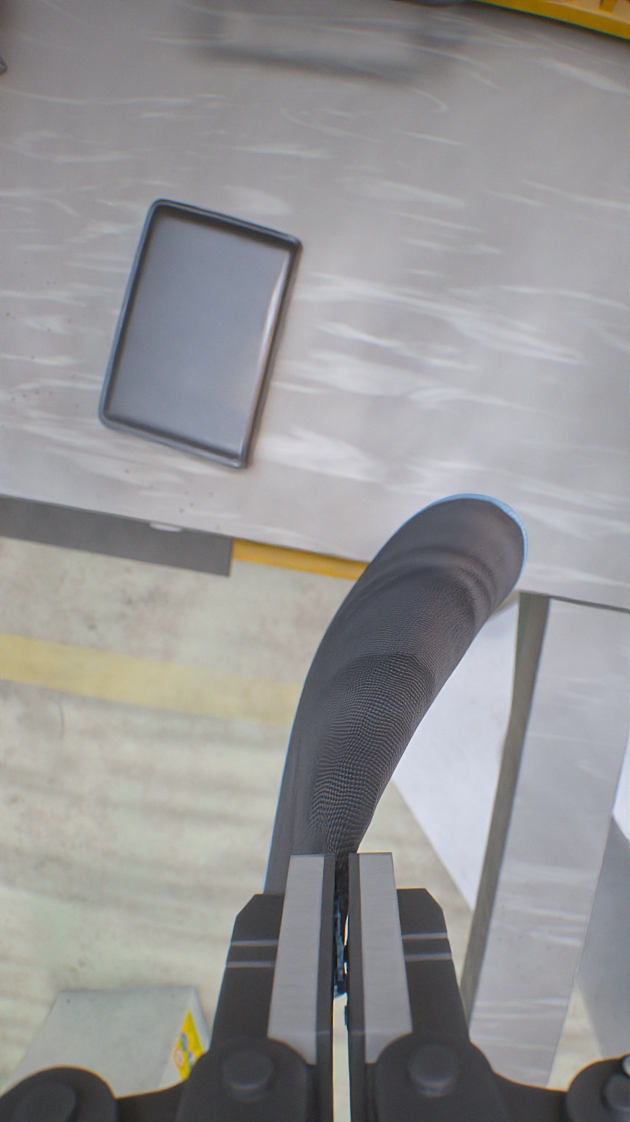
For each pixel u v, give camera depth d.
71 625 1.231
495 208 0.341
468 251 0.344
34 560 1.208
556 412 0.359
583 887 0.404
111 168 0.325
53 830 1.292
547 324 0.352
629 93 0.334
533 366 0.355
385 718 0.133
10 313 0.333
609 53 0.330
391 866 0.102
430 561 0.192
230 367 0.328
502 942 0.407
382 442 0.356
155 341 0.324
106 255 0.332
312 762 0.142
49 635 1.232
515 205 0.341
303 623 1.257
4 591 1.213
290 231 0.337
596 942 0.719
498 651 1.275
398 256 0.342
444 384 0.353
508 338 0.352
